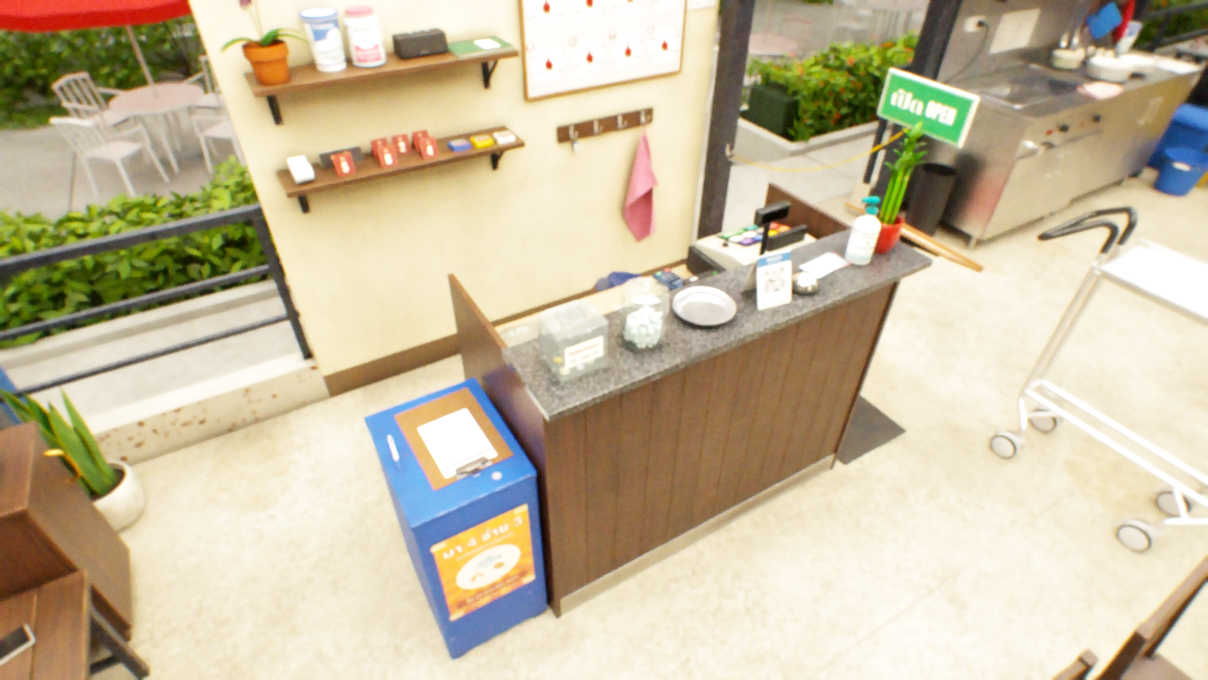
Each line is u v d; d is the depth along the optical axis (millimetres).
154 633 2135
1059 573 2329
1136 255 2292
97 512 2123
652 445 1900
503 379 1772
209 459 2712
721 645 2120
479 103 2582
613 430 1758
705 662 2077
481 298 3125
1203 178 4740
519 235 3034
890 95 2056
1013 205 3871
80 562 1873
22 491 1693
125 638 2097
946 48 3723
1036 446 2800
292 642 2117
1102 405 2999
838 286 1873
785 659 2086
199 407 2689
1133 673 1616
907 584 2293
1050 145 3523
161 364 3180
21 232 3255
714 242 2349
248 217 2412
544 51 2585
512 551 1880
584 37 2639
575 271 3337
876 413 2926
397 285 2850
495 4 2403
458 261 2942
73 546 1866
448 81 2472
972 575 2321
